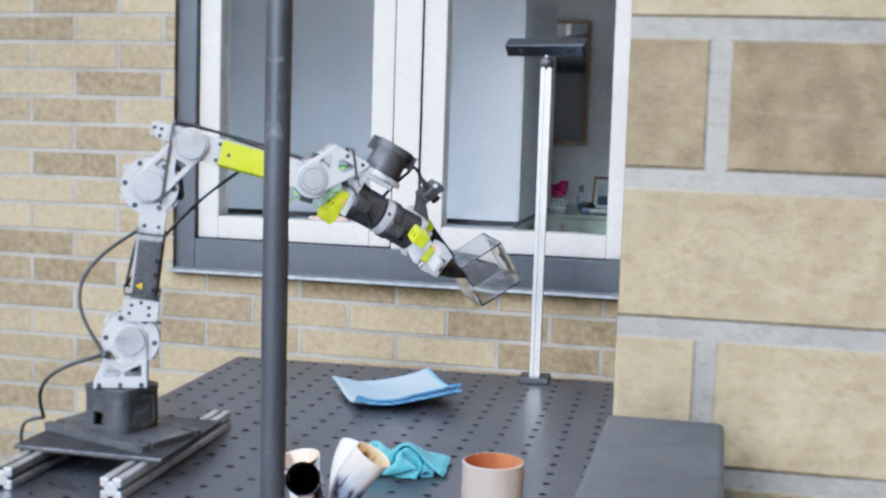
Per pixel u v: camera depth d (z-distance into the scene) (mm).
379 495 1621
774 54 508
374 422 2019
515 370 2707
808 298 514
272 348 801
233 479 1671
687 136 519
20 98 2928
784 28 506
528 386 2338
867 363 511
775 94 509
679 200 523
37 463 1660
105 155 2890
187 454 1771
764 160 513
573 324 2666
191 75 2834
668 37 517
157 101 2844
